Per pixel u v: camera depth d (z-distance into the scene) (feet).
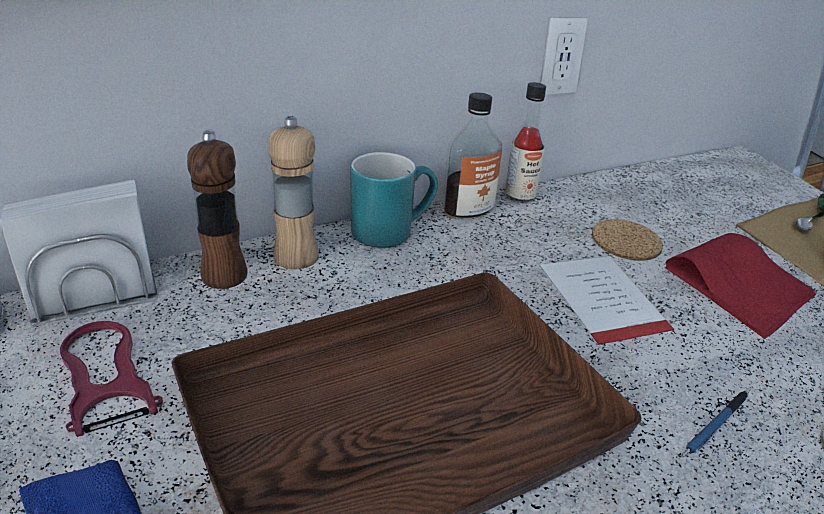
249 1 2.069
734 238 2.675
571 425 1.787
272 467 1.603
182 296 2.212
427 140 2.740
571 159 3.221
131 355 1.932
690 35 3.168
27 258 1.895
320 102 2.409
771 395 1.918
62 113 1.947
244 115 2.289
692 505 1.550
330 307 2.217
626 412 1.752
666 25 3.045
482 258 2.539
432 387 1.897
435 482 1.598
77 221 1.919
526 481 1.517
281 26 2.174
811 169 11.806
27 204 1.883
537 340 2.078
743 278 2.482
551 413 1.826
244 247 2.506
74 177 2.084
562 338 2.143
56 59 1.843
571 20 2.731
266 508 1.491
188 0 1.966
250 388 1.842
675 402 1.893
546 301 2.319
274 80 2.272
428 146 2.759
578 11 2.743
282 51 2.227
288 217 2.296
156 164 2.219
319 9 2.205
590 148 3.246
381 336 2.083
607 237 2.704
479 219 2.805
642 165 3.456
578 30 2.780
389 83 2.505
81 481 1.423
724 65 3.437
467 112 2.760
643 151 3.468
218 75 2.160
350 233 2.642
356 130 2.550
